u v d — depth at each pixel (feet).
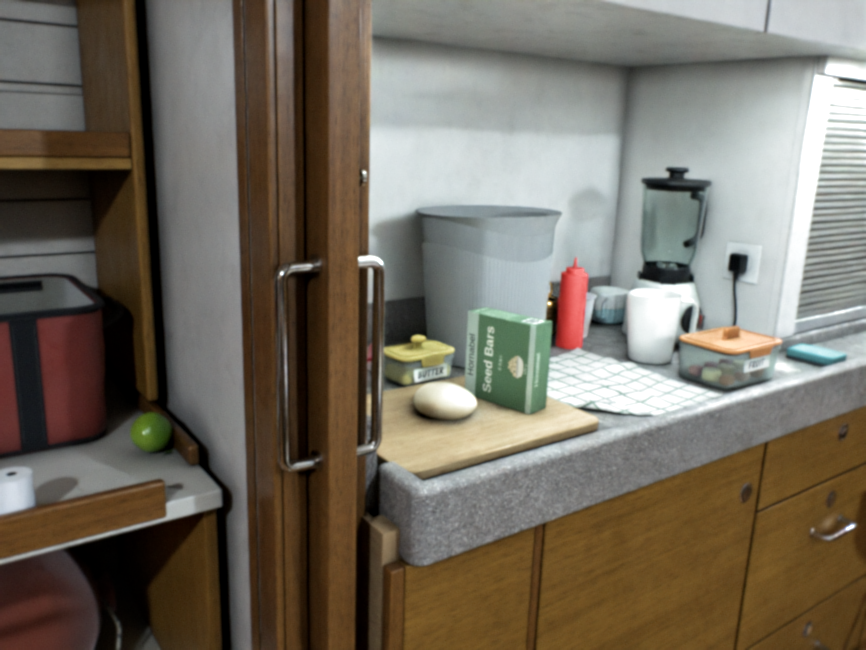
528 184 5.621
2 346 3.213
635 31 4.013
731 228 5.411
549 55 5.322
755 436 4.172
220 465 3.339
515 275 4.476
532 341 3.688
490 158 5.357
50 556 3.631
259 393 2.772
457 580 3.105
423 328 5.325
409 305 5.210
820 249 5.383
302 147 2.521
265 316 2.641
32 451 3.395
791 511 4.738
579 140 5.827
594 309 5.932
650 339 4.836
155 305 3.895
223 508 3.375
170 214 3.506
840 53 4.632
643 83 5.882
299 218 2.572
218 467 3.365
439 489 2.876
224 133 2.842
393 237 5.026
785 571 4.876
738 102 5.254
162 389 3.975
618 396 4.247
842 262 5.613
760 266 5.263
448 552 2.969
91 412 3.511
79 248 4.324
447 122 5.076
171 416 3.894
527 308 4.585
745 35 4.016
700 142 5.534
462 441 3.422
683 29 3.882
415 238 5.132
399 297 5.162
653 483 3.780
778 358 5.138
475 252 4.421
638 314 4.844
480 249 4.409
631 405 4.113
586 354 5.031
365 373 2.884
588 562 3.607
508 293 4.495
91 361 3.450
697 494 4.045
